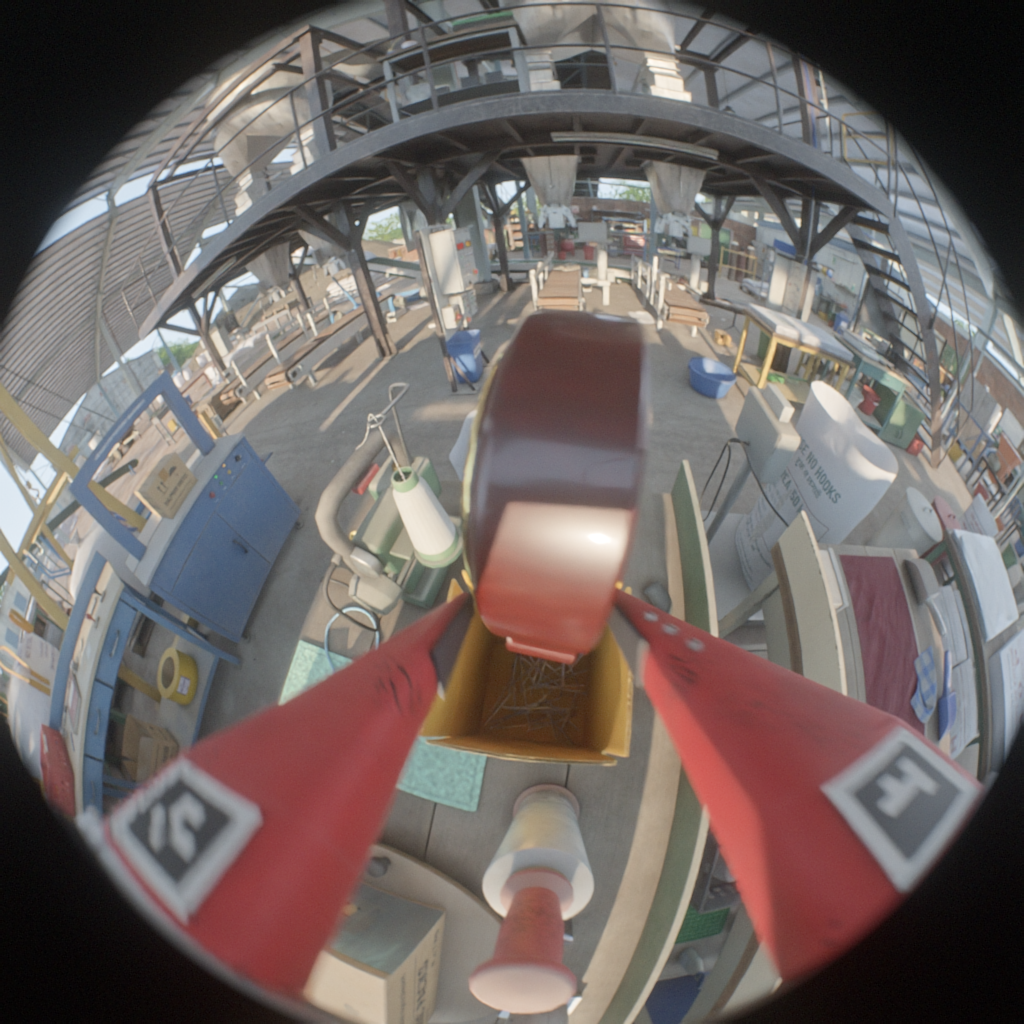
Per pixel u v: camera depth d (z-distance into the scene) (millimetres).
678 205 2069
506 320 3758
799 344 1513
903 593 354
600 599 74
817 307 4902
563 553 72
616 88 483
